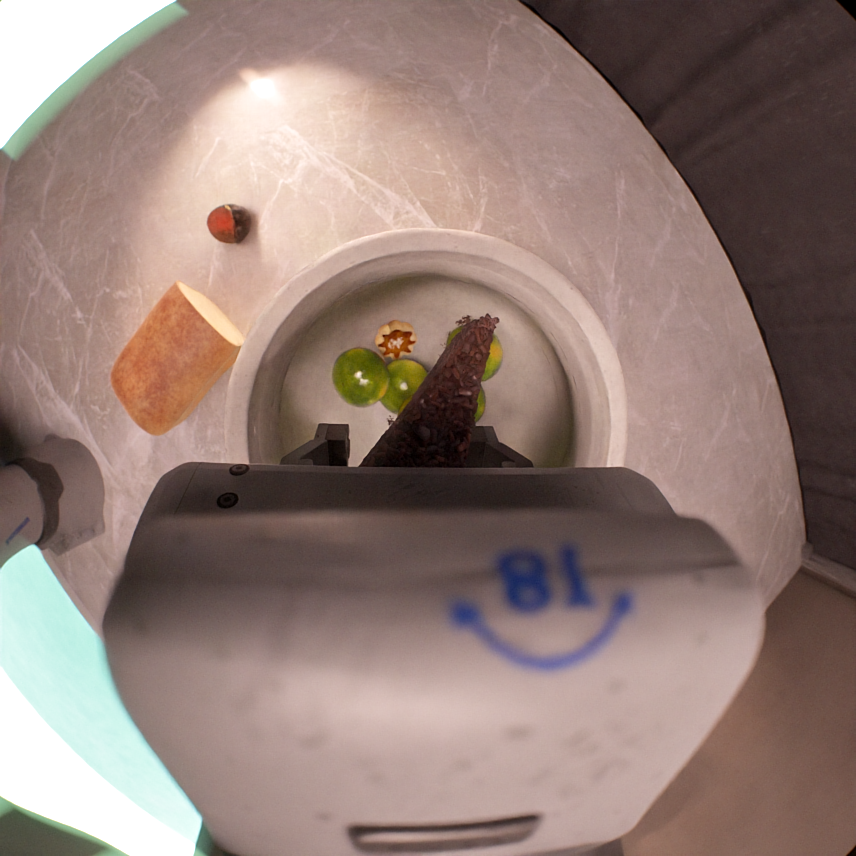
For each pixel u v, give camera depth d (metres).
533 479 0.154
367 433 0.512
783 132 0.279
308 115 0.470
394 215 0.503
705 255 0.551
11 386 0.462
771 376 0.591
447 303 0.451
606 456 0.305
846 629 0.499
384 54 0.463
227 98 0.449
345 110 0.474
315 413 0.466
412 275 0.322
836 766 0.245
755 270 0.513
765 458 0.609
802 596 0.702
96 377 0.485
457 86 0.483
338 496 0.142
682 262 0.548
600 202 0.525
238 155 0.468
